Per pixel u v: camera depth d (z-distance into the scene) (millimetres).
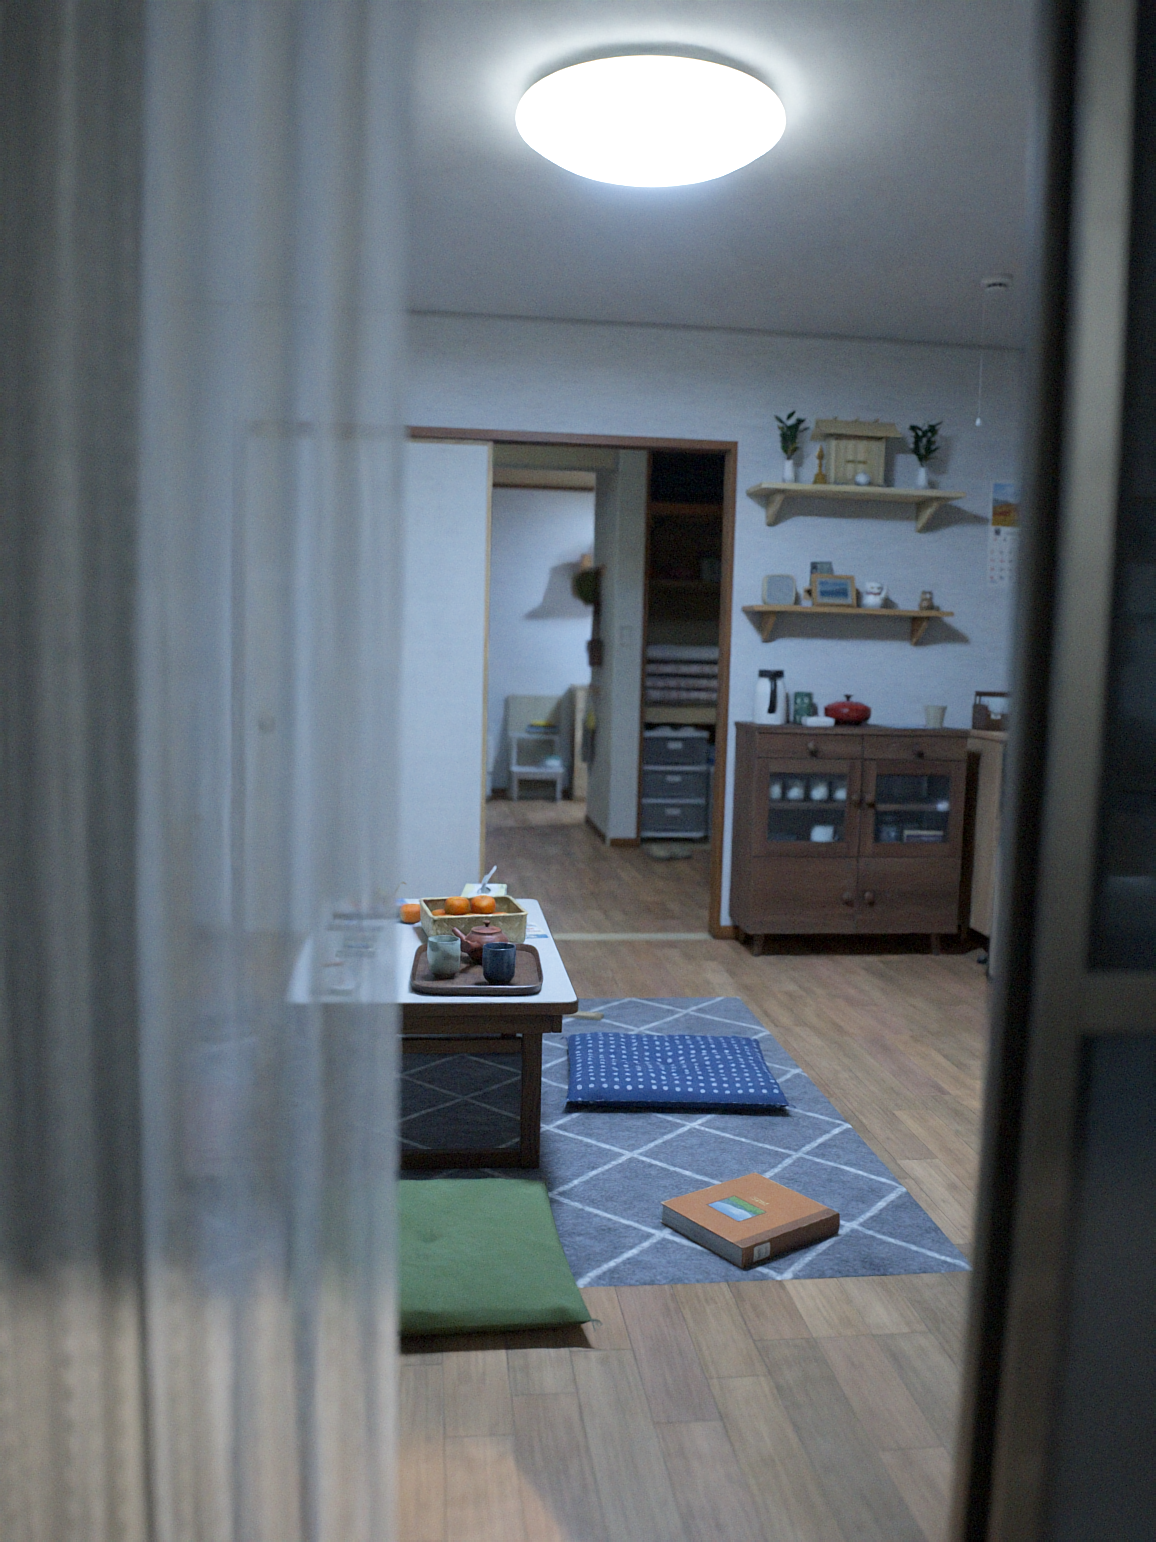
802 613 5021
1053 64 883
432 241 3912
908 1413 1900
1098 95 828
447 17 2483
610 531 7571
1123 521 863
